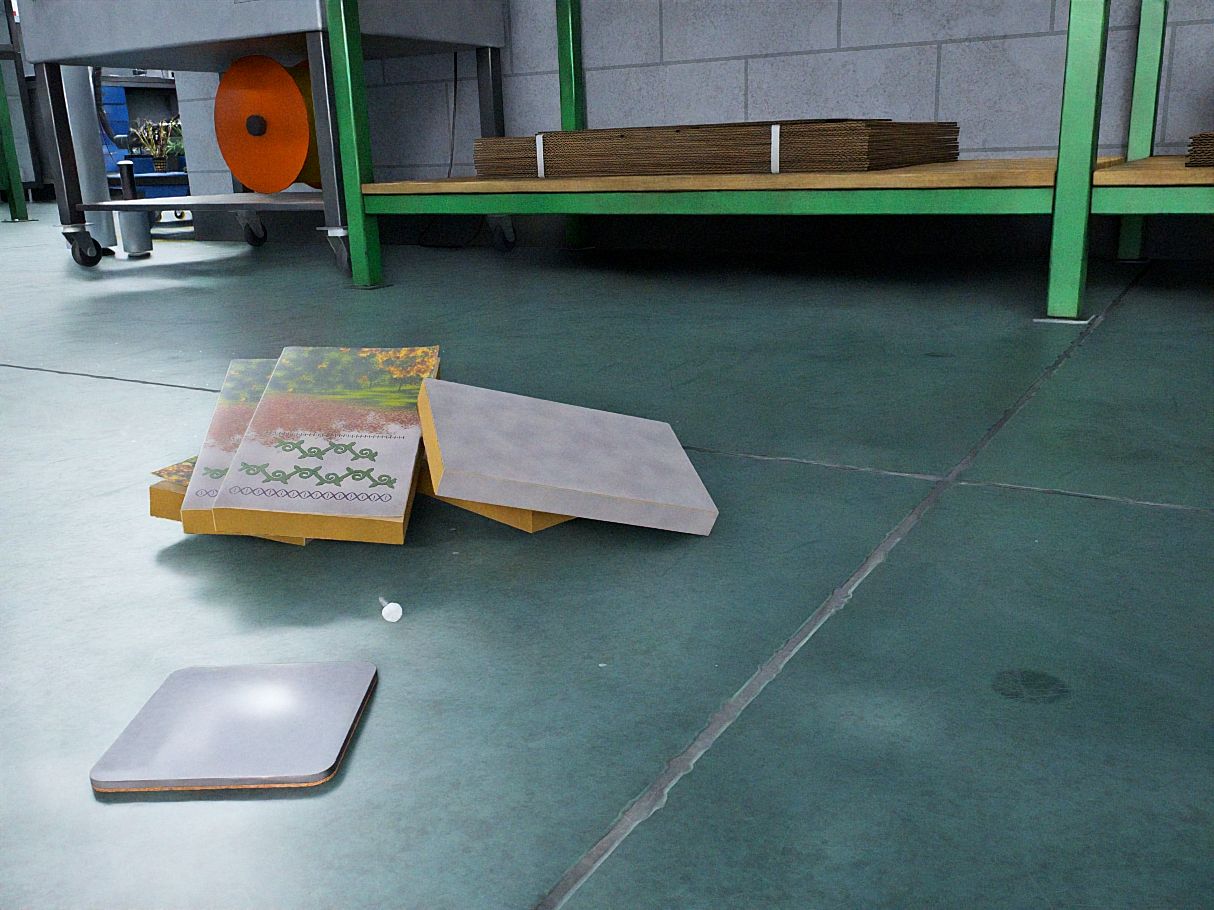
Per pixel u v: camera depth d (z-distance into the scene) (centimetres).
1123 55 192.1
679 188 158.3
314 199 227.4
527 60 253.7
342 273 212.1
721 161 165.5
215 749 43.2
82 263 253.4
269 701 46.9
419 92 271.8
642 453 68.7
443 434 62.2
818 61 219.5
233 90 237.1
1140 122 188.0
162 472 68.5
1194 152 129.2
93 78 430.6
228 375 74.8
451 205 180.8
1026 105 202.1
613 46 241.6
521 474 61.3
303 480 63.0
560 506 62.2
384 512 61.2
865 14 212.5
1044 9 196.5
